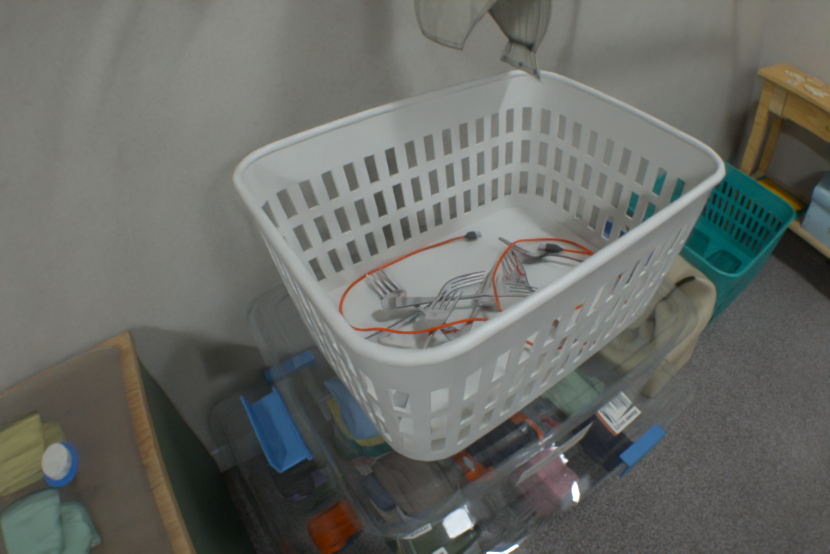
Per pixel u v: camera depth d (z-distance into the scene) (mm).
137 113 529
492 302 611
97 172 536
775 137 1489
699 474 951
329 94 680
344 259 632
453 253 691
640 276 467
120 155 545
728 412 1065
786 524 797
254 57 582
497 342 334
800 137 1436
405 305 586
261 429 534
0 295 515
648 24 975
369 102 726
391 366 307
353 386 458
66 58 426
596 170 642
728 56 1285
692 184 516
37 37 385
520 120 689
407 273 664
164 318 727
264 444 501
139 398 573
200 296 748
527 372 427
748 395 1093
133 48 476
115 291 645
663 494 930
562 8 815
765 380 1120
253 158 486
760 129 1321
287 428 534
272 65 603
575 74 941
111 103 498
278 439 526
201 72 551
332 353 474
